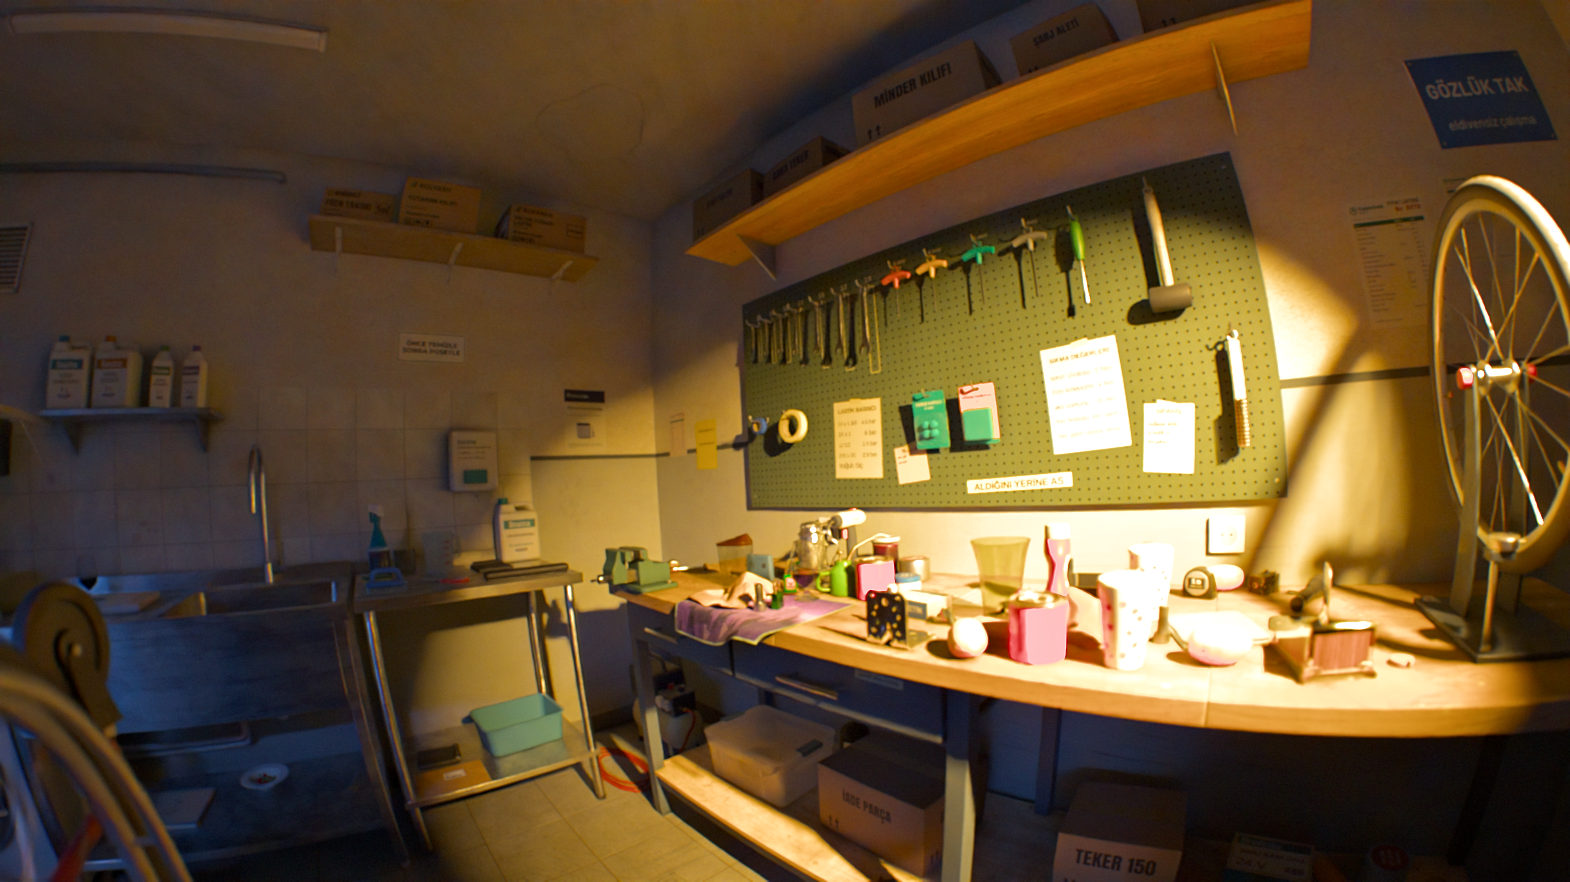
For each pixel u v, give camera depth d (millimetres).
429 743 1562
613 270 2466
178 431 1060
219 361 1182
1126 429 1124
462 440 1826
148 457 966
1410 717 325
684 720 2001
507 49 1229
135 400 883
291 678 962
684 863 1331
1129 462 1121
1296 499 863
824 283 1773
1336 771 728
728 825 1308
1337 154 709
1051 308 1241
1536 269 399
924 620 1044
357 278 1580
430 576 1581
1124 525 1151
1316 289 802
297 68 945
